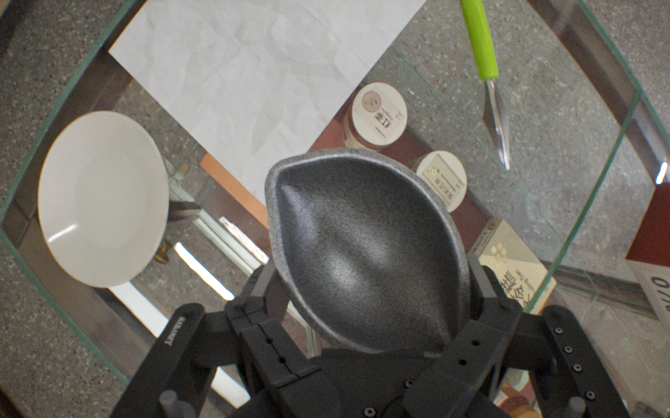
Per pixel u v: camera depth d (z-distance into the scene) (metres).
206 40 0.249
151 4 0.243
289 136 0.258
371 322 0.164
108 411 1.182
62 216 0.228
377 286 0.175
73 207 0.234
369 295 0.173
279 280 0.155
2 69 1.085
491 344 0.095
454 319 0.145
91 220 0.237
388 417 0.084
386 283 0.175
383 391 0.092
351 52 0.260
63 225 0.227
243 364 0.130
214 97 0.251
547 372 0.112
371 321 0.164
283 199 0.161
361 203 0.174
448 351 0.094
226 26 0.250
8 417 1.039
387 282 0.175
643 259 0.270
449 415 0.072
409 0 0.263
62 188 0.228
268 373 0.091
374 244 0.178
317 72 0.258
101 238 0.238
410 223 0.167
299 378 0.085
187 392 0.105
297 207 0.168
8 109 1.098
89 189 0.236
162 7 0.244
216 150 0.253
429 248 0.163
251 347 0.100
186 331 0.114
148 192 0.239
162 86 0.247
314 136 0.260
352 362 0.102
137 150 0.232
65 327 1.156
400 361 0.101
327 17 0.258
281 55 0.255
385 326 0.162
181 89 0.248
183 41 0.247
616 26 1.362
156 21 0.244
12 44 1.086
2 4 0.894
